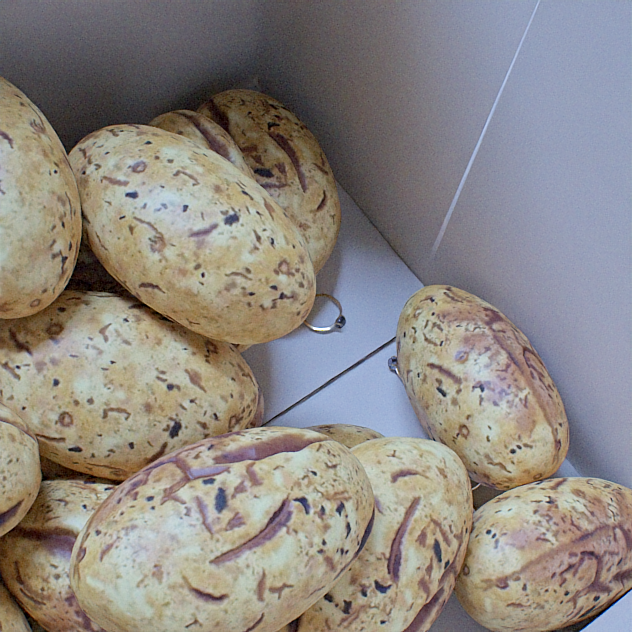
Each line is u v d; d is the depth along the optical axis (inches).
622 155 17.05
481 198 20.75
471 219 21.40
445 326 21.11
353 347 23.50
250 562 15.54
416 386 21.30
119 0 20.47
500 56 18.17
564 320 20.64
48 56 20.46
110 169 17.62
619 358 19.85
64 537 17.55
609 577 19.75
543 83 17.65
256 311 17.48
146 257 17.23
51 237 16.71
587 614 20.02
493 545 19.11
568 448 22.94
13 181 16.45
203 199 17.31
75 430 17.50
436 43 19.39
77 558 15.77
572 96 17.27
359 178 24.15
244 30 23.70
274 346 23.34
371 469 18.25
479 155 20.09
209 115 23.15
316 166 22.76
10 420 16.93
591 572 19.43
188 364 17.97
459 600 19.97
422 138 21.31
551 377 22.04
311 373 23.20
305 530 15.92
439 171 21.44
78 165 17.96
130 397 17.53
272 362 23.21
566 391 21.86
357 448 18.77
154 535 15.45
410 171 22.30
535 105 18.09
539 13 16.90
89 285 21.34
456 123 20.15
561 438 20.43
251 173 20.88
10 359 17.47
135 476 16.33
